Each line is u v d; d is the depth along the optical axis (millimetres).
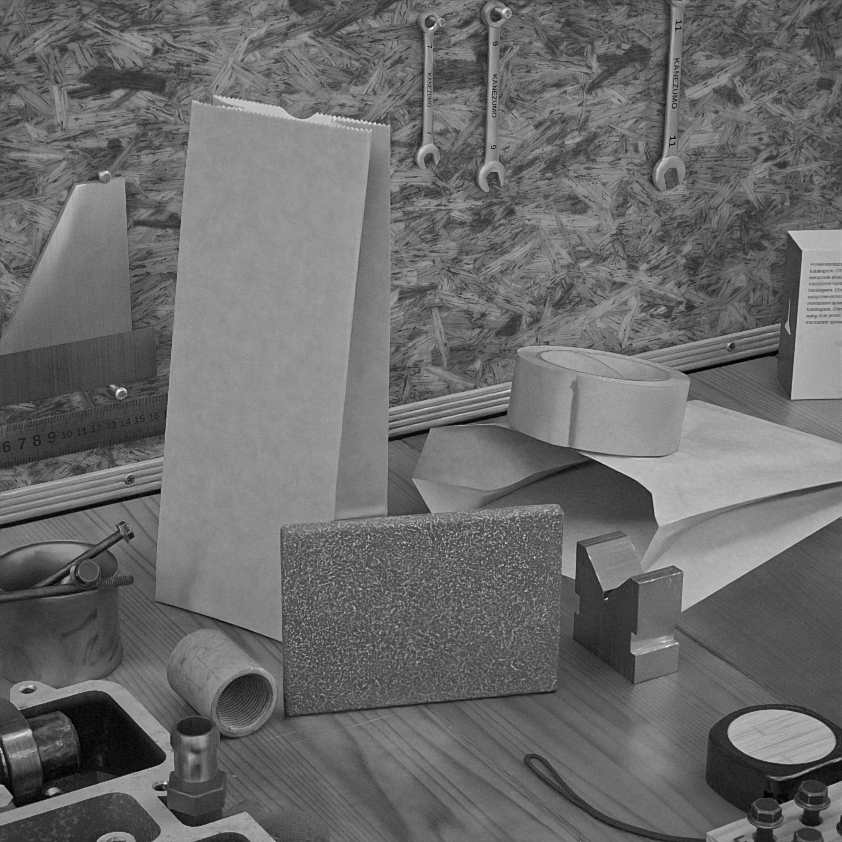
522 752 1120
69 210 1313
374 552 1122
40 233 1314
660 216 1558
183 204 1212
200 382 1225
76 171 1312
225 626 1246
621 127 1513
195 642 1147
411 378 1493
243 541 1228
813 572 1314
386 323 1198
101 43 1292
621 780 1096
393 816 1065
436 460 1376
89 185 1314
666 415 1323
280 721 1148
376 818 1063
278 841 1011
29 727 864
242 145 1184
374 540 1120
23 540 1349
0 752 859
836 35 1585
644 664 1185
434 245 1466
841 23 1584
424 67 1407
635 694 1176
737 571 1310
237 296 1201
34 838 838
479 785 1091
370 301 1194
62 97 1291
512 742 1129
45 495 1374
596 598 1203
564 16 1457
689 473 1320
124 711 909
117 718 918
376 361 1206
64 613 1162
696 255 1588
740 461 1367
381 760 1112
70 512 1415
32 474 1367
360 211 1153
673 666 1197
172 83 1325
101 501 1397
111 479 1395
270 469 1209
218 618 1249
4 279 1312
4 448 1348
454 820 1062
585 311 1552
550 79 1468
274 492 1210
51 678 1176
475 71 1435
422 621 1144
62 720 876
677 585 1177
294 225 1174
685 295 1596
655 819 1063
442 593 1139
